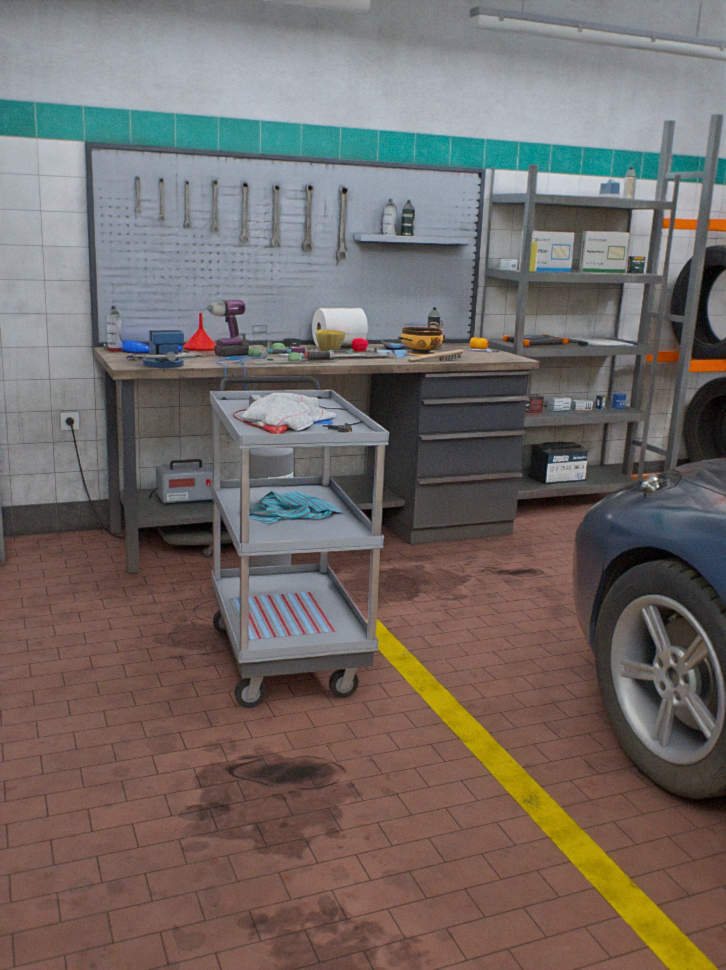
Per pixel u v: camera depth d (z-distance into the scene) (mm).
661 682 2640
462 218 4834
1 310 4145
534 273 4665
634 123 5099
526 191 4558
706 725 2456
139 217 4236
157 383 4494
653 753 2630
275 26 4263
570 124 4955
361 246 4669
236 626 3088
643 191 5228
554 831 2425
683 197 5339
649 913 2146
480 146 4788
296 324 4652
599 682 2834
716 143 4671
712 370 5069
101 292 4262
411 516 4513
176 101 4191
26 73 3939
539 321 5203
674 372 5657
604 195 4827
